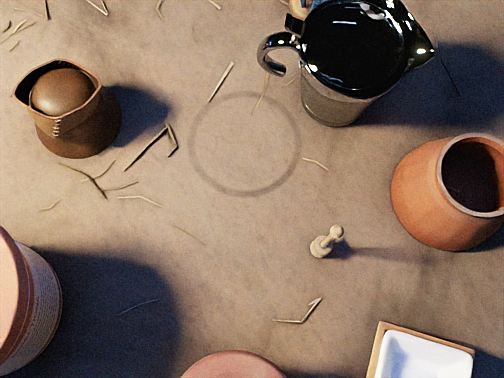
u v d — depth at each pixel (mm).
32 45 638
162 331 556
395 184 592
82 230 581
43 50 637
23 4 652
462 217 525
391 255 587
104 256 574
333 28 518
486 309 576
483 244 595
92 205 589
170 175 602
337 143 620
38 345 513
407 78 647
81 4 655
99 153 605
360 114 609
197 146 612
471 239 556
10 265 421
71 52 637
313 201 600
